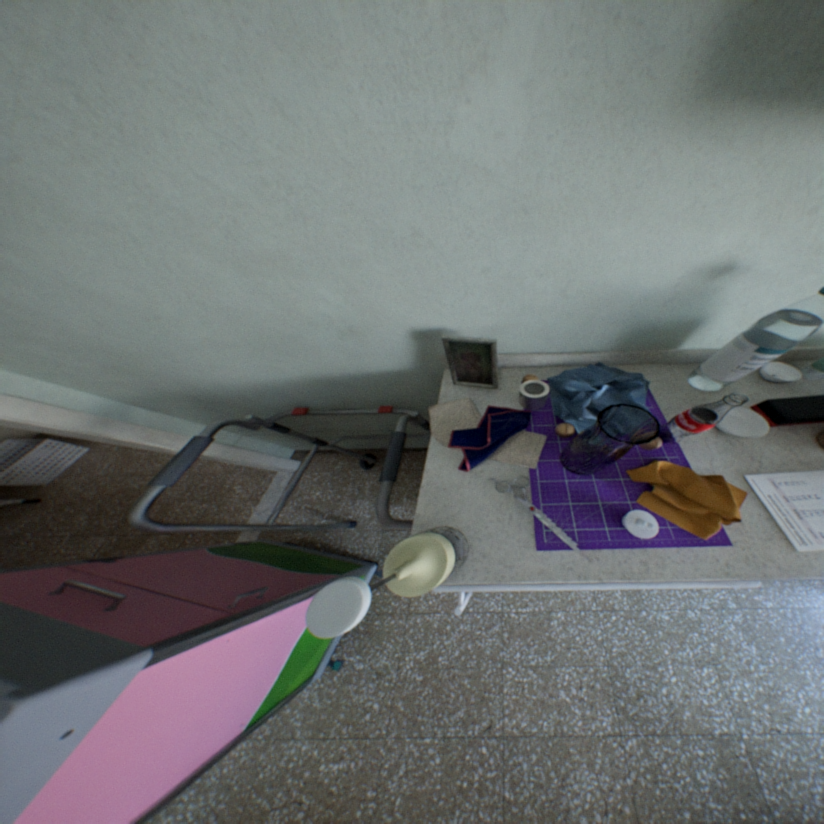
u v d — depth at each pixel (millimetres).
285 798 699
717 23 178
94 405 699
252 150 236
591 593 975
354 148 236
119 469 1356
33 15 171
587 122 223
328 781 715
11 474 1312
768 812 670
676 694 806
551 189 269
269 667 589
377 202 277
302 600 632
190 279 363
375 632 915
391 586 235
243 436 1083
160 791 427
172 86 200
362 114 216
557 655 868
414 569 227
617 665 850
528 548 347
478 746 749
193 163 244
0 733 258
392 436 563
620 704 795
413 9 171
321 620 133
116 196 268
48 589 468
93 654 340
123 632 398
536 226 304
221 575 649
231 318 437
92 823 353
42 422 615
